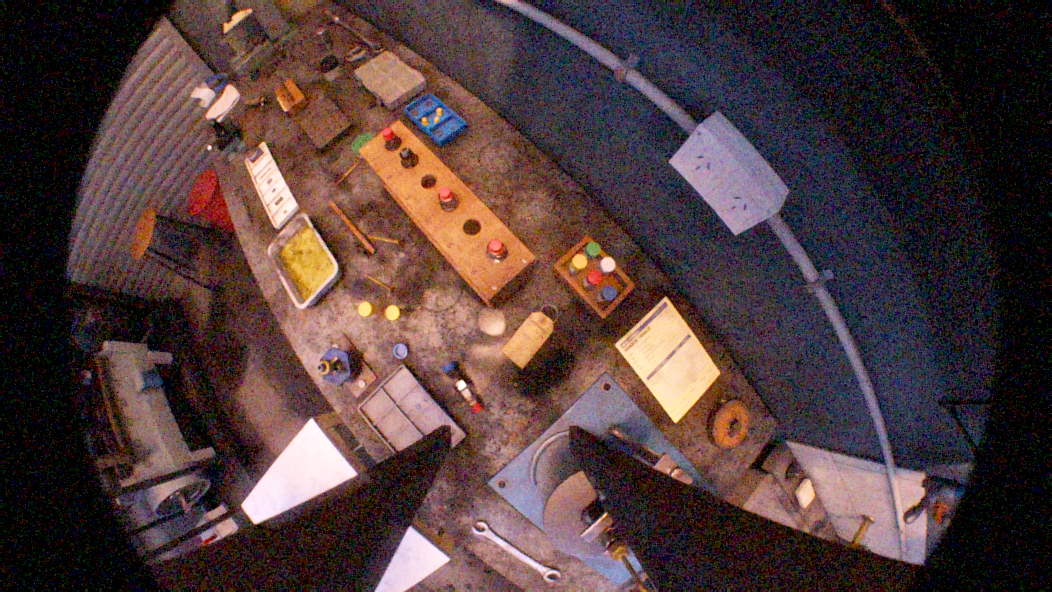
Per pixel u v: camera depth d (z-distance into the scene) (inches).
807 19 4.46
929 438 7.02
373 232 21.60
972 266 3.34
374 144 17.35
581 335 21.79
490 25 15.75
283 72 23.56
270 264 20.37
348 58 23.76
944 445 5.85
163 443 28.24
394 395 19.84
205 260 51.87
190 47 19.58
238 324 51.01
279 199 21.11
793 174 9.40
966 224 3.14
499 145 23.60
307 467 17.89
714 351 22.53
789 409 19.91
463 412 20.27
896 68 3.02
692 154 11.53
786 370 17.74
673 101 11.47
